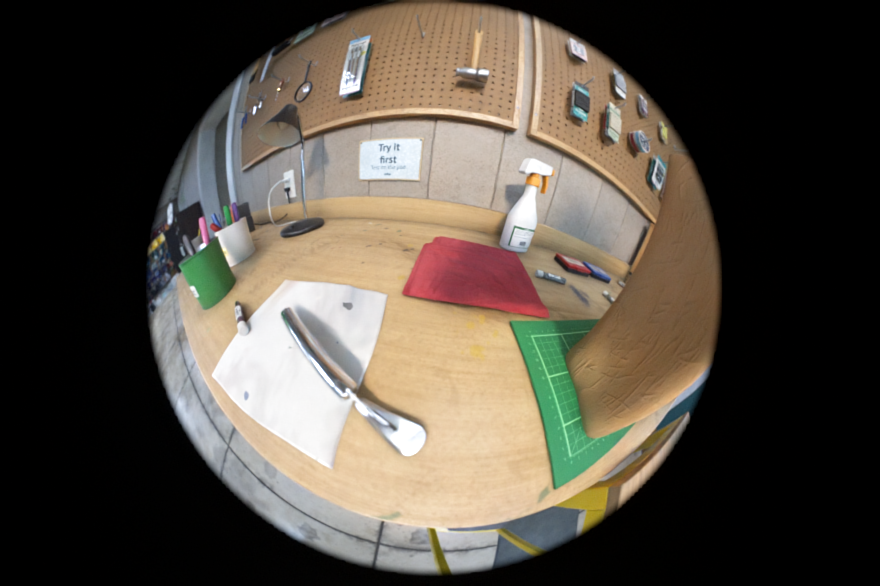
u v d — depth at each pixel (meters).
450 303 0.188
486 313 0.180
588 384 0.084
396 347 0.134
